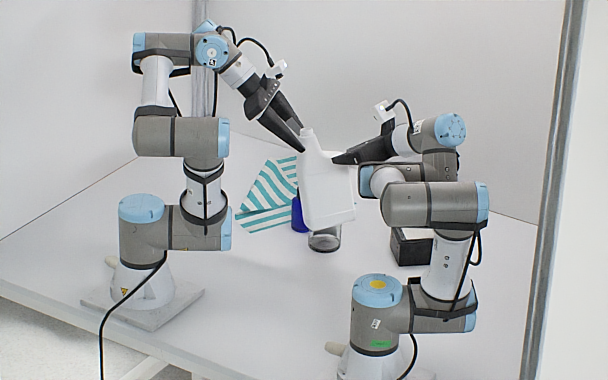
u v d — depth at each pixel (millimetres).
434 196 2648
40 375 4253
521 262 3320
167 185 3571
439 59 3430
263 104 3065
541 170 3403
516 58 3326
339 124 3647
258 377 2919
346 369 2874
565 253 2493
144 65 2973
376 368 2826
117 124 3581
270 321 3087
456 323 2803
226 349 2996
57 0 3267
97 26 3411
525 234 3426
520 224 3465
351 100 3601
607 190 2591
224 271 3248
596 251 2636
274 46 3659
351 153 3008
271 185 3564
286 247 3343
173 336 3029
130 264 3058
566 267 2518
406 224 2663
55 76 3334
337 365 2934
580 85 2325
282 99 3160
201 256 3298
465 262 2745
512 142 3414
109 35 3458
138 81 3605
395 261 3307
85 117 3468
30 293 3165
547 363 2577
